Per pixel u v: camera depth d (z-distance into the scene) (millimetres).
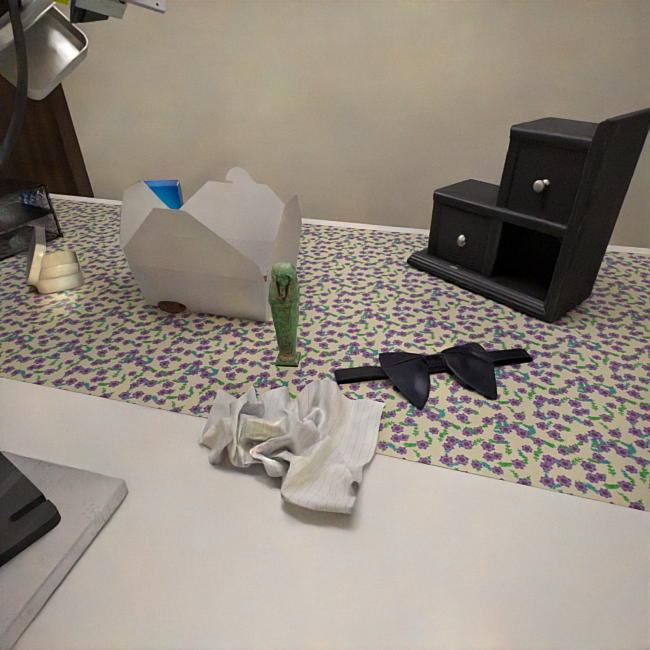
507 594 328
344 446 437
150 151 1040
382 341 576
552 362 537
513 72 783
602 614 318
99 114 1027
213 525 374
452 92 822
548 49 756
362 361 543
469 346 544
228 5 848
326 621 315
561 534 365
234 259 556
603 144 487
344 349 563
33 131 1043
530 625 312
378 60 827
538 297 618
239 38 871
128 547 360
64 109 1026
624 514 379
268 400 459
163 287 625
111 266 756
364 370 516
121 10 485
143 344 577
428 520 375
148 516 382
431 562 347
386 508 384
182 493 399
